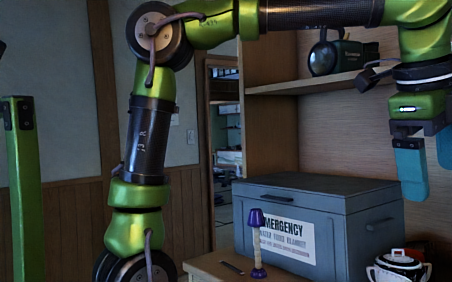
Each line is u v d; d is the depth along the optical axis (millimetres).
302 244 941
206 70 3390
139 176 475
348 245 853
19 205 594
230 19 465
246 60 1183
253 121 1210
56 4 2675
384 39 1088
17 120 588
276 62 1266
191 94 3356
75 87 2751
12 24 2524
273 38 1253
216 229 4713
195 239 3421
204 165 3451
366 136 1146
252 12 455
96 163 2854
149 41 464
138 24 465
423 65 464
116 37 2927
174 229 3281
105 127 2875
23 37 2559
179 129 3288
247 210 1082
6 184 2519
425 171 476
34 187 607
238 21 469
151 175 480
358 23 465
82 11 2776
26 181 598
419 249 985
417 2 442
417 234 1060
